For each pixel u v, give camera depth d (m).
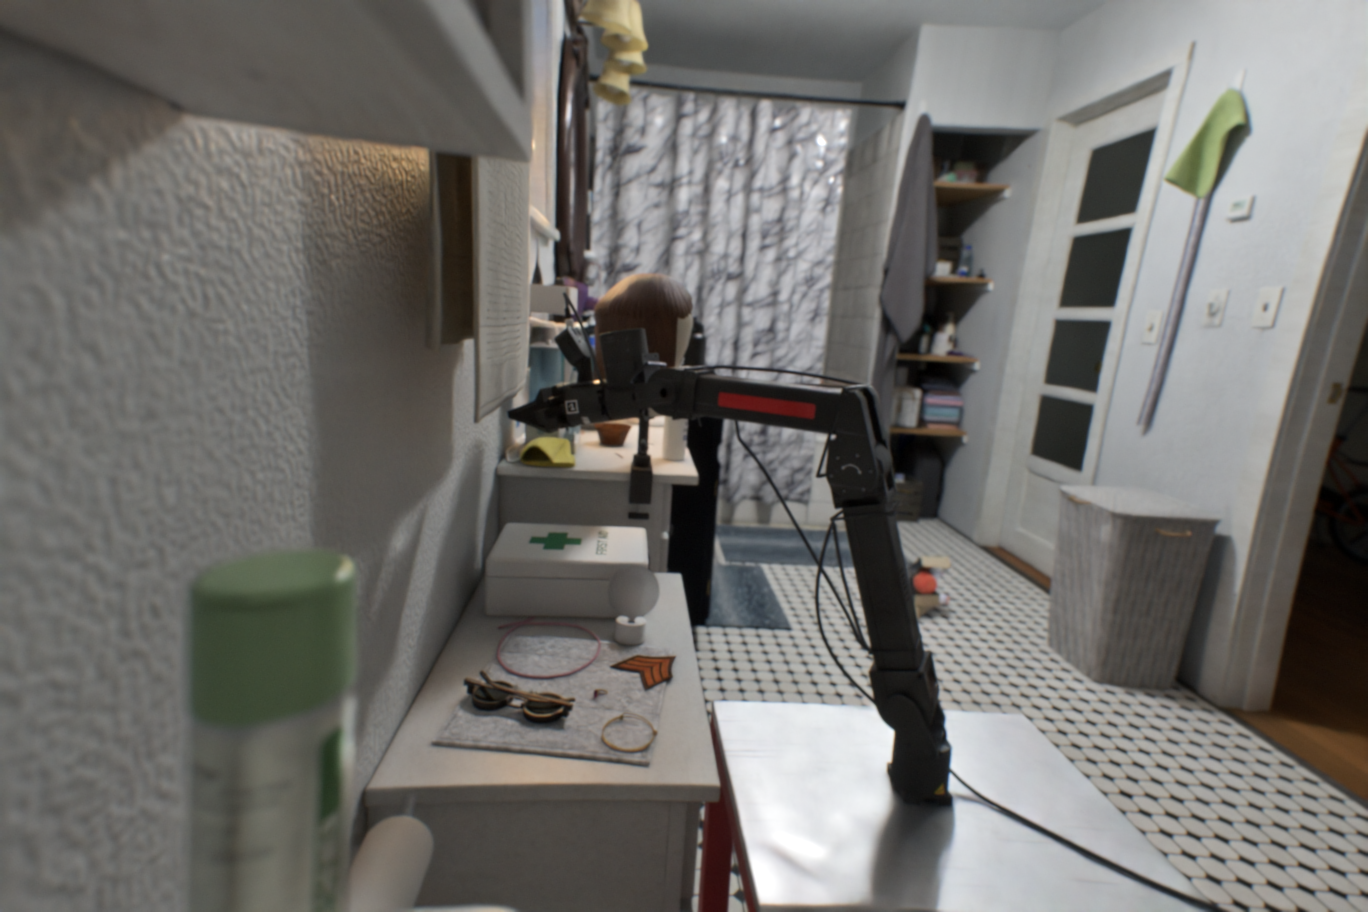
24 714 0.332
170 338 0.403
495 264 0.813
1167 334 2.617
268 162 0.499
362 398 0.673
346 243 0.625
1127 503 2.383
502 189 0.826
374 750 0.782
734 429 3.610
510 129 0.354
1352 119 2.105
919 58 3.420
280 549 0.535
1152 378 2.664
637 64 2.583
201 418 0.433
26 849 0.343
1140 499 2.453
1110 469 2.872
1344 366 2.184
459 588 1.126
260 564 0.307
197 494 0.433
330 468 0.610
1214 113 2.487
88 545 0.356
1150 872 0.763
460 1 0.253
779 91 4.181
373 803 0.756
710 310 3.520
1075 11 3.255
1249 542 2.279
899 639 0.798
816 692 2.191
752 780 0.824
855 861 0.725
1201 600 2.454
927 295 4.466
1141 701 2.348
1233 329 2.395
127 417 0.375
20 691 0.329
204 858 0.295
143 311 0.383
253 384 0.485
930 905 0.686
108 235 0.360
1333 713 2.422
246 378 0.477
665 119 3.462
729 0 3.228
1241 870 1.690
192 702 0.288
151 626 0.404
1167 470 2.605
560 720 0.871
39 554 0.331
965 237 4.158
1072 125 3.386
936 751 0.783
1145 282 2.767
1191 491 2.505
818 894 0.683
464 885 0.798
